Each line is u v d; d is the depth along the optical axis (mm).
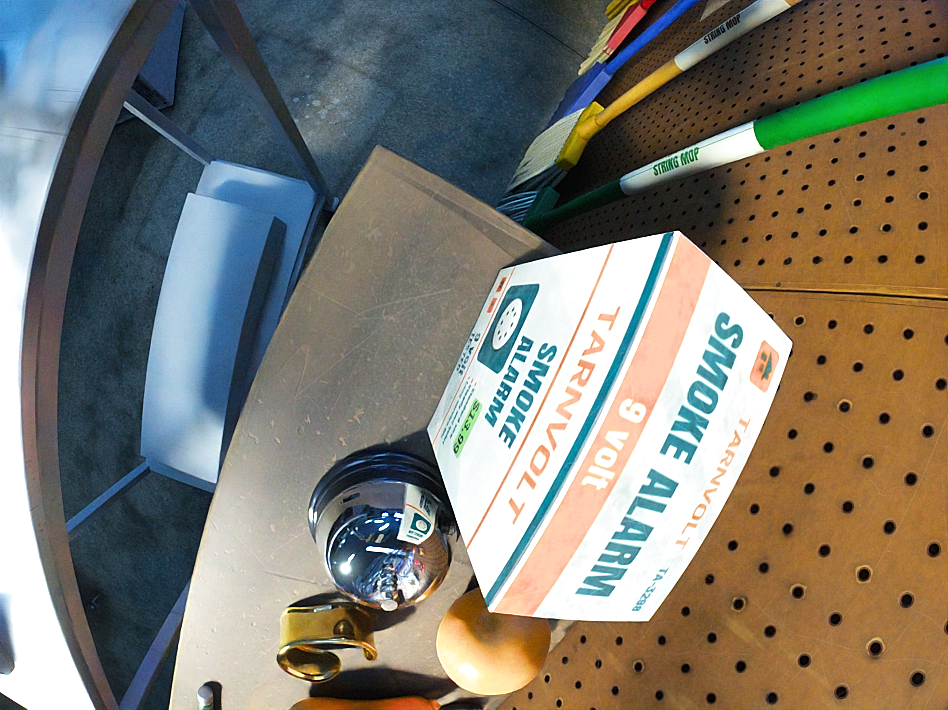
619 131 640
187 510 994
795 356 179
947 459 74
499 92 1001
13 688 129
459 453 125
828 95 126
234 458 164
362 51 891
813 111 138
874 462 110
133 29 119
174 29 680
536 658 151
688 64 341
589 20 1009
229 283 654
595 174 660
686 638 156
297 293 160
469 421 129
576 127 637
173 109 791
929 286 101
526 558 66
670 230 364
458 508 105
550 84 1027
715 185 315
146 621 1002
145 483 947
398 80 933
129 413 907
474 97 989
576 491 66
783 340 74
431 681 216
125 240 828
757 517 160
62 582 162
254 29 797
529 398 94
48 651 143
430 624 205
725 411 72
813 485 138
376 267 166
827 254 174
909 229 116
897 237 124
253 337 762
